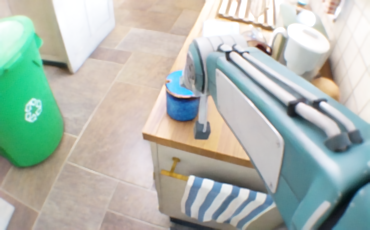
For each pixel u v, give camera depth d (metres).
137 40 2.427
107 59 2.231
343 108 0.128
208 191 0.717
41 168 1.532
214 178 0.781
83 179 1.516
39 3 1.529
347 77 0.727
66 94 1.949
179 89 0.616
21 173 1.490
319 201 0.091
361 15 0.639
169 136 0.666
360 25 0.646
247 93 0.168
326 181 0.089
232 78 0.192
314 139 0.108
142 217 1.400
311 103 0.138
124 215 1.401
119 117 1.832
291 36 0.596
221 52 0.234
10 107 1.100
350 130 0.102
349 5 0.734
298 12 0.760
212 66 0.238
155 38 2.457
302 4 1.066
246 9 1.142
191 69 0.289
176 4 2.959
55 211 1.364
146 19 2.693
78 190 1.467
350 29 0.727
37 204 1.373
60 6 1.588
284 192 0.134
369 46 0.583
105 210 1.410
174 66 0.835
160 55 2.287
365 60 0.606
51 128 1.511
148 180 1.547
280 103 0.142
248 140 0.182
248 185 0.760
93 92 1.972
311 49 0.570
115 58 2.241
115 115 1.841
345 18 0.774
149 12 2.802
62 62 2.106
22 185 1.437
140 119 1.830
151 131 0.673
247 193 0.680
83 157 1.613
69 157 1.604
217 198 0.739
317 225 0.090
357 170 0.083
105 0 2.204
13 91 1.069
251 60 0.198
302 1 1.074
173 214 1.248
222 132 0.682
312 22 0.758
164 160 0.776
